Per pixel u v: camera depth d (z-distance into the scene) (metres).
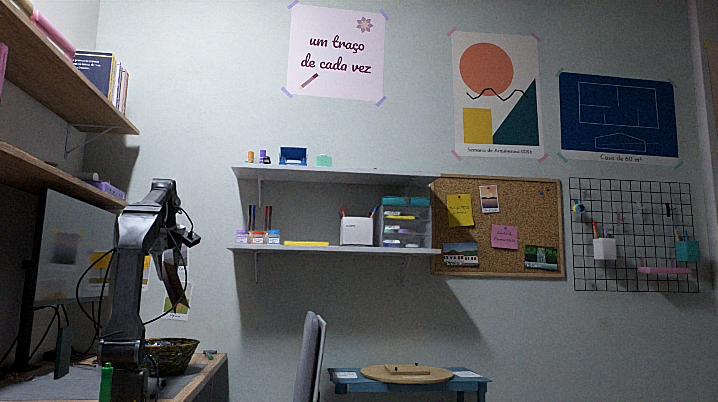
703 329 2.215
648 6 2.439
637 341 2.162
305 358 1.462
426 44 2.239
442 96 2.211
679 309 2.214
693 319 2.216
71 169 1.856
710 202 2.281
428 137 2.172
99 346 1.028
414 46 2.229
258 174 1.893
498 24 2.307
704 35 2.387
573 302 2.149
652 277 2.219
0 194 1.413
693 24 2.419
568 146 2.259
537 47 2.317
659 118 2.349
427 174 1.914
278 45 2.140
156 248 1.429
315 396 1.445
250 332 1.942
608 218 2.233
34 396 1.154
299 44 2.153
